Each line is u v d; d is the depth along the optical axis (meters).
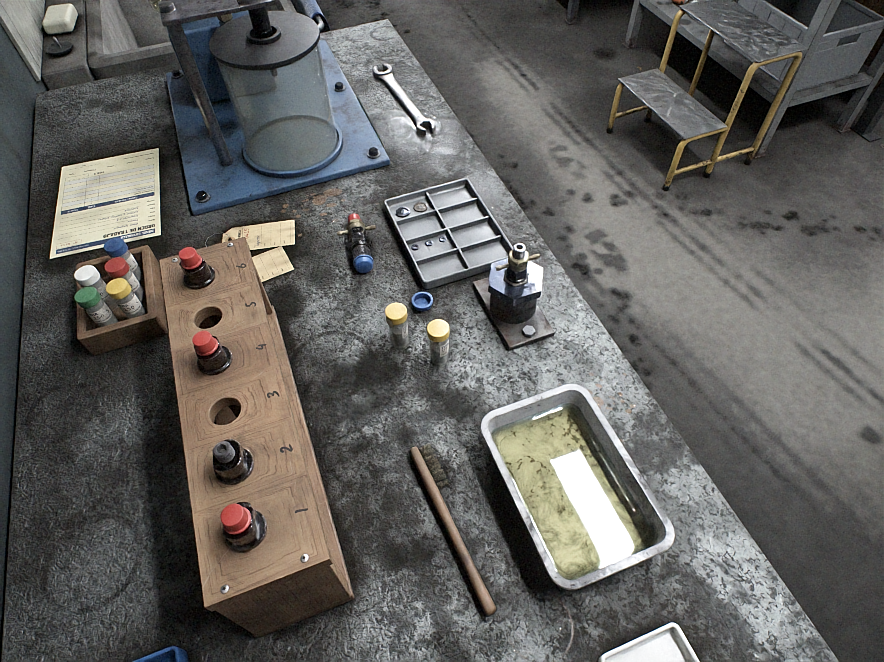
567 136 2.405
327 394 0.656
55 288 0.764
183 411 0.499
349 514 0.573
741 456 1.550
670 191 2.185
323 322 0.718
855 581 1.358
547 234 2.068
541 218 2.117
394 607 0.522
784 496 1.482
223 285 0.584
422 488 0.587
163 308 0.728
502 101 2.569
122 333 0.686
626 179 2.233
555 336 0.695
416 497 0.582
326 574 0.447
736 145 2.337
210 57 0.931
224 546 0.430
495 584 0.531
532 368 0.669
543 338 0.690
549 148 2.360
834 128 2.379
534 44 2.853
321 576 0.446
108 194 0.874
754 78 2.191
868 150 2.295
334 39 1.134
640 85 2.201
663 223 2.084
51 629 0.519
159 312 0.703
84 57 1.163
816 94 2.130
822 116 2.436
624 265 1.969
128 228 0.828
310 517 0.441
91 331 0.675
